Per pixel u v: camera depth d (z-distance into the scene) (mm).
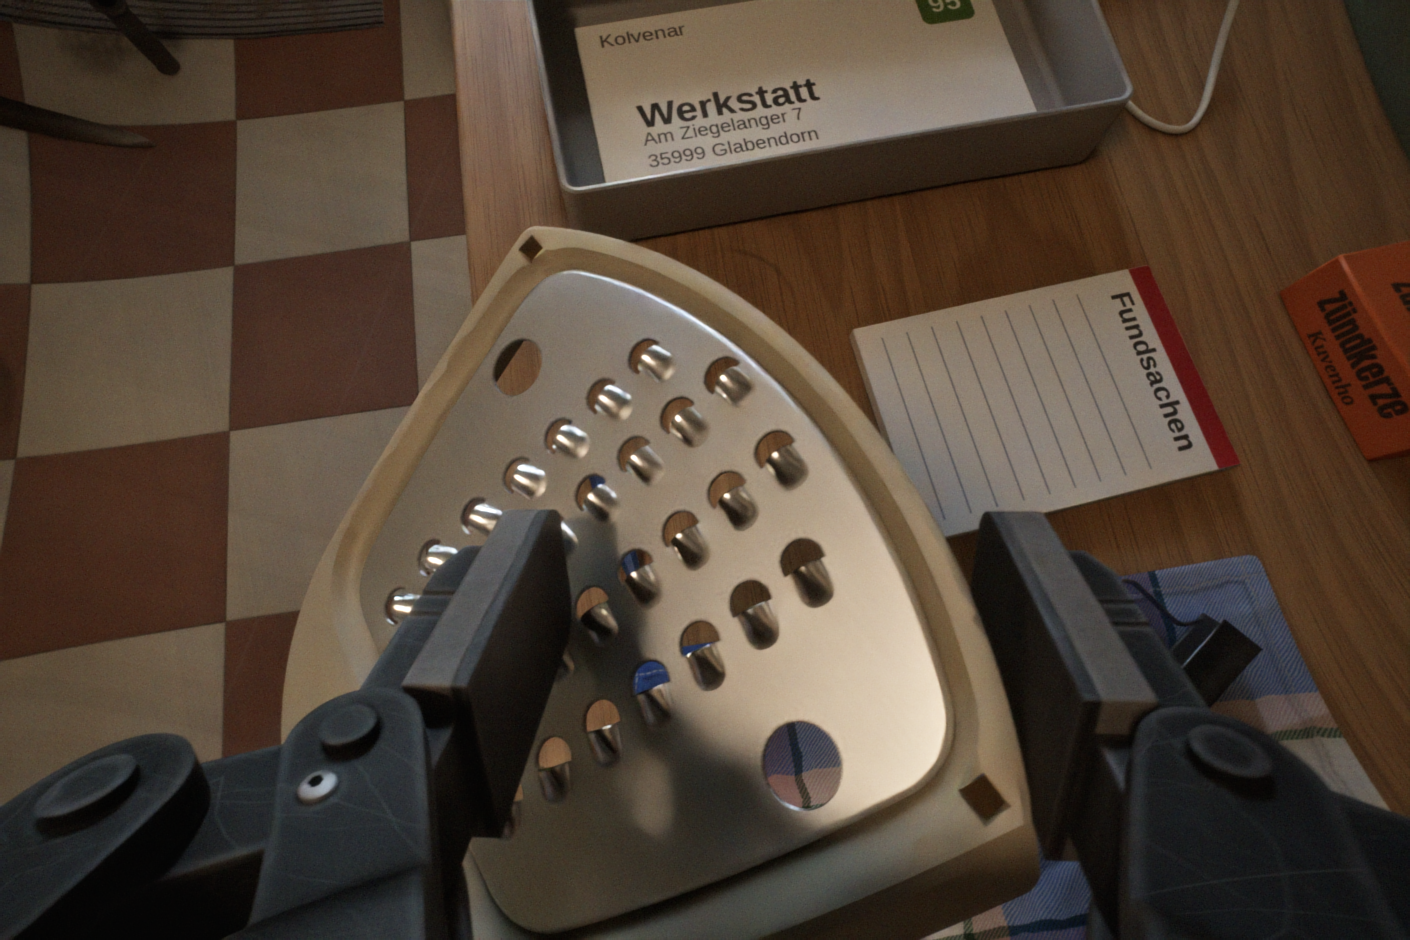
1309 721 312
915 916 90
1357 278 336
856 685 97
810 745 307
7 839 64
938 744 92
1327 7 412
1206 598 325
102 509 1199
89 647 1140
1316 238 376
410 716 71
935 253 372
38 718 1114
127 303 1300
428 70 1445
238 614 1154
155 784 66
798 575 102
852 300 365
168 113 1410
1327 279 345
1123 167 388
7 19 1440
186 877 64
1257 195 383
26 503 1201
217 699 1119
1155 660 81
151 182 1369
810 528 105
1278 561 331
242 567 1175
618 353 127
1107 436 337
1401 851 64
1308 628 323
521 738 93
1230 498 339
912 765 92
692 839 102
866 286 367
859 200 381
